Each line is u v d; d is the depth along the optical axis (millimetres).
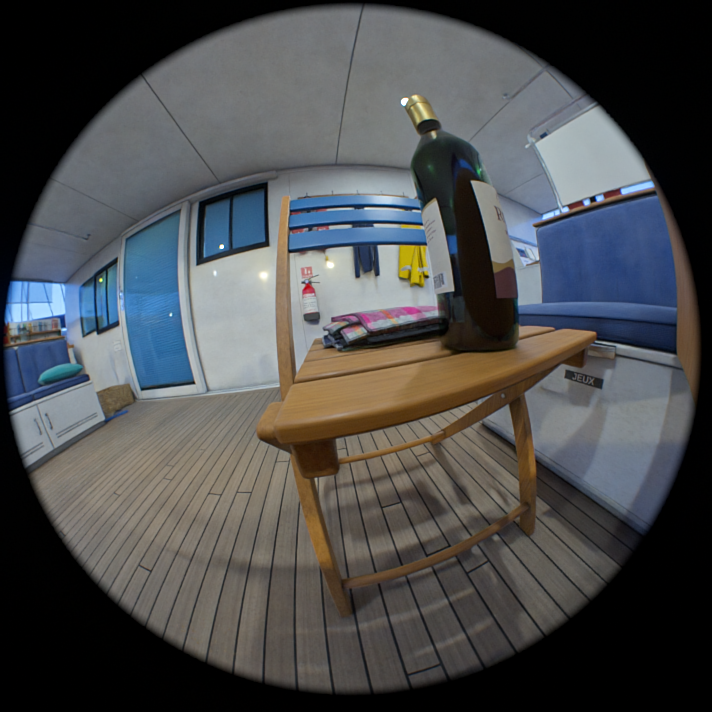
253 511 367
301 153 1102
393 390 85
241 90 339
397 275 1606
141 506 251
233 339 1472
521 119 422
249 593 141
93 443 425
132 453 487
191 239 1241
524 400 266
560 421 274
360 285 1572
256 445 694
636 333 95
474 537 190
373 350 197
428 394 76
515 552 154
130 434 643
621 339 127
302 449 80
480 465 433
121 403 1032
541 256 529
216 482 458
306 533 314
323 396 89
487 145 865
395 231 379
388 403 74
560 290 470
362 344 206
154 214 1011
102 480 248
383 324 209
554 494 224
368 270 1464
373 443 662
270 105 533
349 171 1369
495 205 94
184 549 190
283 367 257
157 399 1308
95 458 331
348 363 149
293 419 70
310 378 129
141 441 604
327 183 1366
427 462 511
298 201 402
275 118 660
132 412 963
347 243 355
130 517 191
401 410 73
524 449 245
